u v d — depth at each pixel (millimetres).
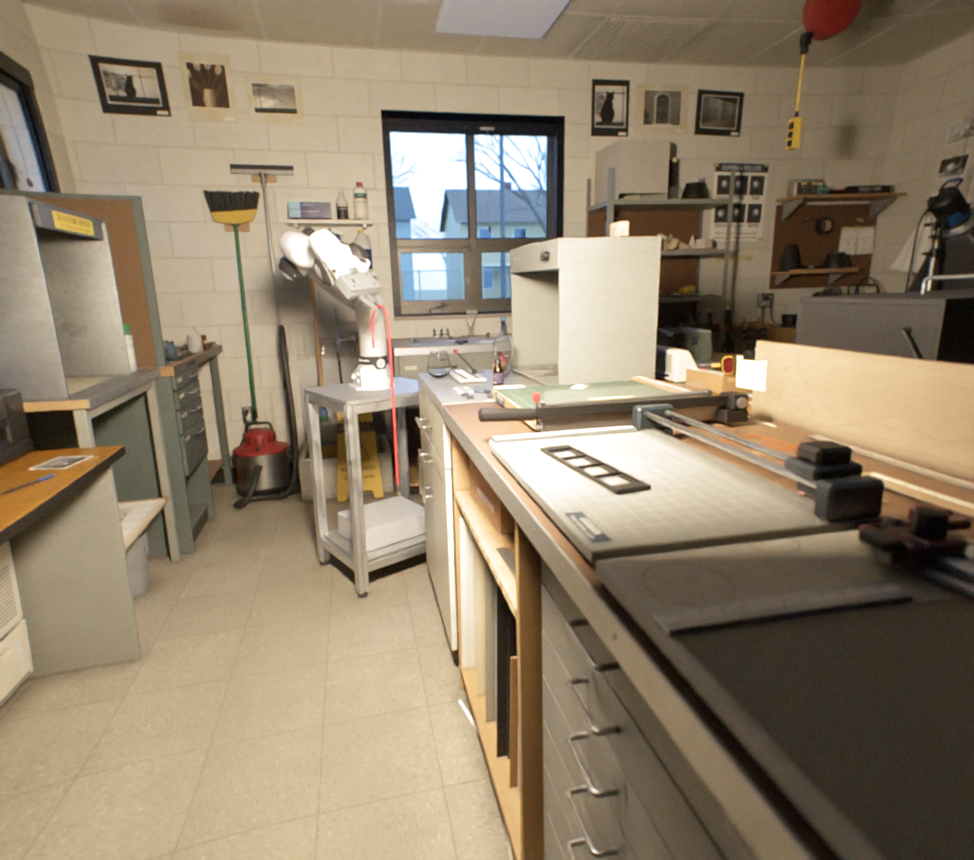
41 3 3311
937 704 456
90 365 2484
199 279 3729
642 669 566
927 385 1071
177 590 2595
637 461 1052
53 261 2384
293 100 3641
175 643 2210
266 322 3862
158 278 3680
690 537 740
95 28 3386
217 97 3554
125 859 1421
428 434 2180
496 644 1555
